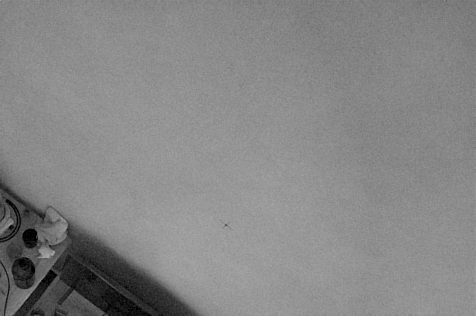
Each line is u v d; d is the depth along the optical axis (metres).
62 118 0.904
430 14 0.213
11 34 0.757
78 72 0.724
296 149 0.490
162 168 0.789
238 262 0.845
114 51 0.612
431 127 0.288
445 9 0.197
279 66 0.411
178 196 0.826
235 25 0.413
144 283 1.401
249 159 0.584
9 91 0.963
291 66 0.396
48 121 0.959
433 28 0.219
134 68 0.614
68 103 0.836
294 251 0.660
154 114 0.674
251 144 0.555
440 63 0.235
